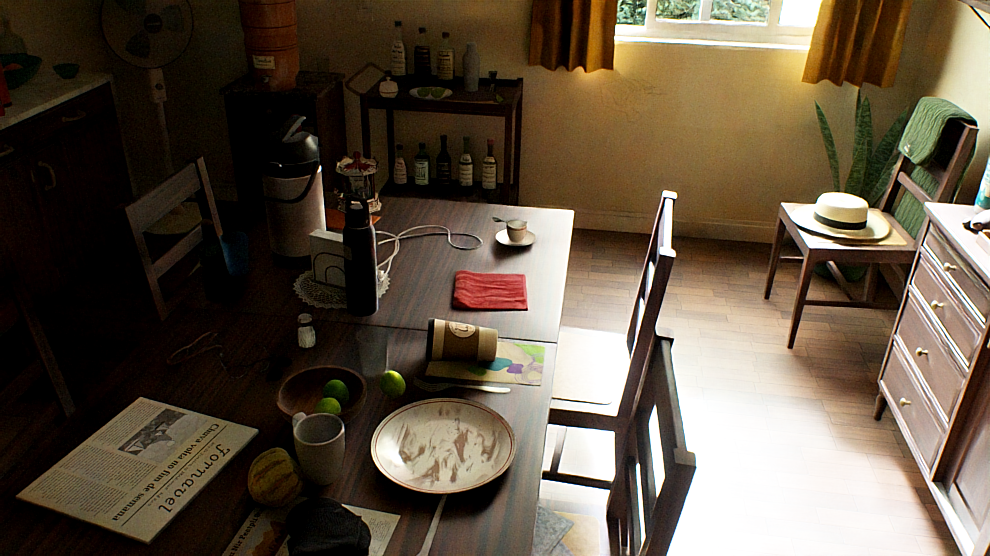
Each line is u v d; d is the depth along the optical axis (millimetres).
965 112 2809
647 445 1493
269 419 1509
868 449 2628
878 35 3471
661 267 1821
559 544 1643
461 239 2223
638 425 1573
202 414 1505
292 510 1300
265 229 2253
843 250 2943
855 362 3080
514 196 3887
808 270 2986
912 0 3344
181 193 2215
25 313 1663
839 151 3766
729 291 3561
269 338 1756
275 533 1258
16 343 3071
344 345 1738
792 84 3655
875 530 2311
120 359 2991
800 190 3880
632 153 3913
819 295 3546
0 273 2780
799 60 3603
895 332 2617
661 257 1810
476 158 4040
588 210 4076
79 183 3168
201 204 2342
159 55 4024
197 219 4037
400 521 1287
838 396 2883
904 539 2283
